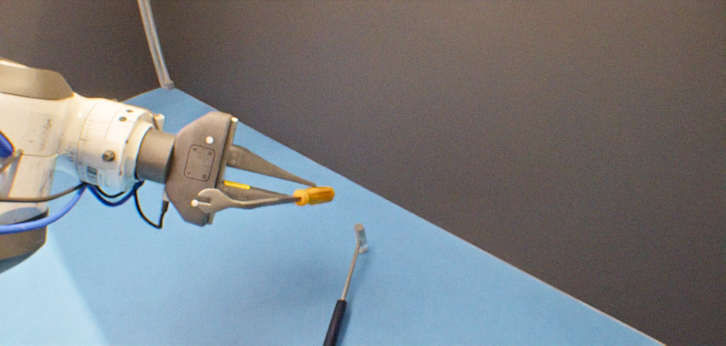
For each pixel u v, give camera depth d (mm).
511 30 519
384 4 644
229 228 814
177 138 411
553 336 576
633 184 487
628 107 453
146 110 447
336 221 815
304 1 772
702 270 465
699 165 420
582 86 485
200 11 1077
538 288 653
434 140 695
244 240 783
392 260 721
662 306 519
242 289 684
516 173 609
